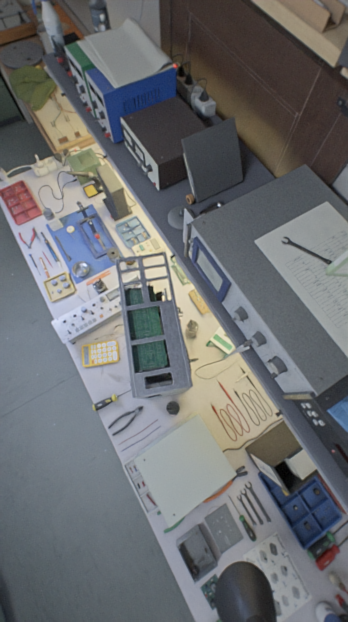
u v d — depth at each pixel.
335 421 0.550
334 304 0.589
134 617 1.468
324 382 0.533
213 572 0.909
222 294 0.675
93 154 1.415
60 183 1.467
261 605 0.593
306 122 0.768
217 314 0.750
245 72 0.878
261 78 0.825
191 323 1.108
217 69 0.978
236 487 0.994
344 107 0.651
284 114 0.828
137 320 0.760
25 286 2.127
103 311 1.146
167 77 0.853
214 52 0.951
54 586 1.509
